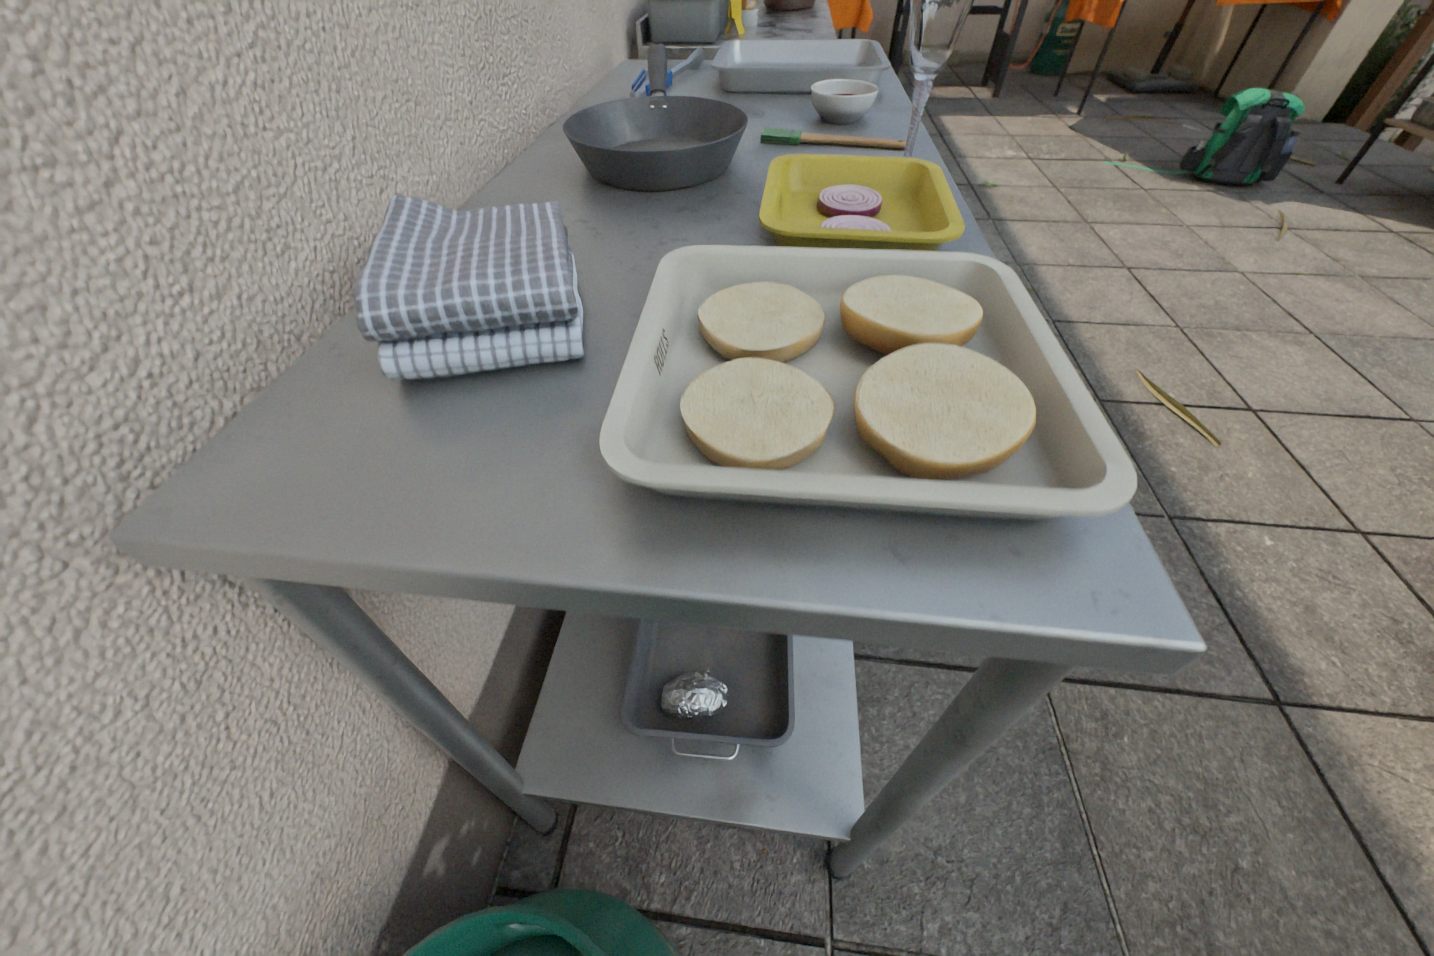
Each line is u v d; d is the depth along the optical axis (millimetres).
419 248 382
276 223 421
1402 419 1626
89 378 311
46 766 304
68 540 307
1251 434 1585
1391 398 1684
